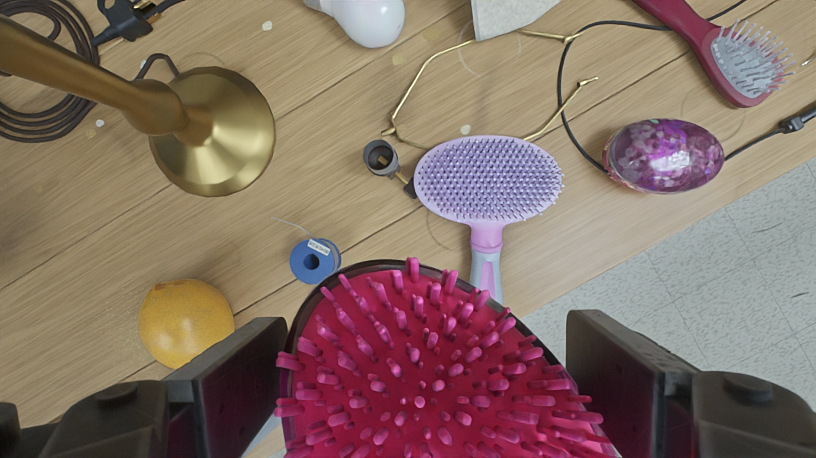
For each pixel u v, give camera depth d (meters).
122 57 0.373
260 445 0.388
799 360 1.240
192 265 0.381
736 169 0.355
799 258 1.224
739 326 1.243
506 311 0.084
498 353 0.091
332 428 0.084
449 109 0.363
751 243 1.227
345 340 0.092
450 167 0.340
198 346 0.318
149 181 0.378
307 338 0.093
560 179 0.326
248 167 0.357
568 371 0.095
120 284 0.385
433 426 0.084
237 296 0.381
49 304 0.390
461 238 0.369
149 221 0.381
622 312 1.256
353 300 0.097
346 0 0.313
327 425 0.084
